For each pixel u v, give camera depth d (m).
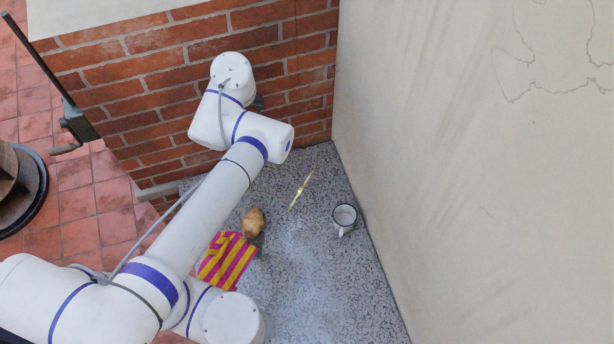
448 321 1.124
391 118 1.129
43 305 0.747
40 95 3.045
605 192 0.514
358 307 1.577
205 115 1.163
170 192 1.851
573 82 0.516
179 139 1.604
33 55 1.204
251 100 1.305
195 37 1.239
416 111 0.967
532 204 0.654
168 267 0.834
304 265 1.644
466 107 0.761
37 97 3.038
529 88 0.592
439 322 1.192
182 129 1.561
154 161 1.673
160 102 1.416
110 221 2.649
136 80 1.310
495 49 0.641
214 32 1.243
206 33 1.238
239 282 1.622
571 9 0.490
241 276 1.631
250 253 1.665
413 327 1.452
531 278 0.709
